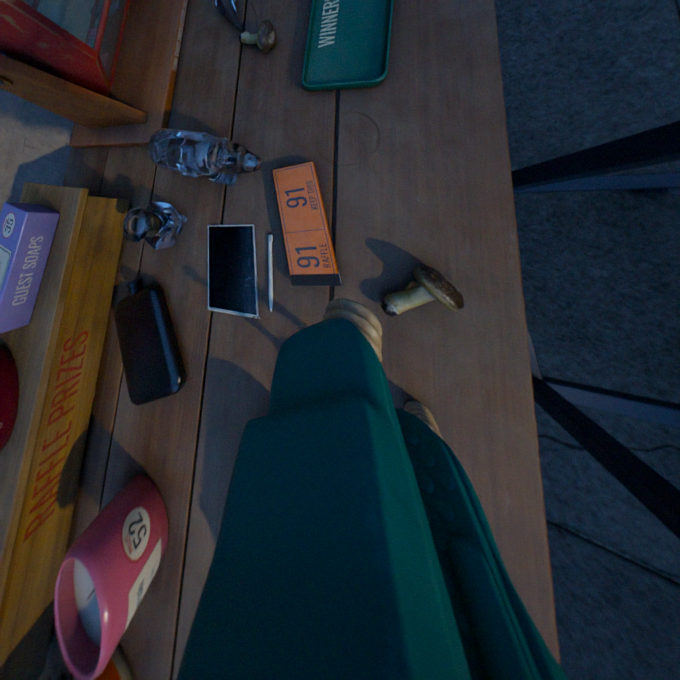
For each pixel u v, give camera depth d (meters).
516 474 0.166
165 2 0.447
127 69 0.461
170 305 0.327
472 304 0.193
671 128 0.235
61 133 0.581
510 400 0.174
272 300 0.262
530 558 0.157
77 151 0.518
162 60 0.416
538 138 0.697
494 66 0.217
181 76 0.411
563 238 0.637
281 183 0.272
